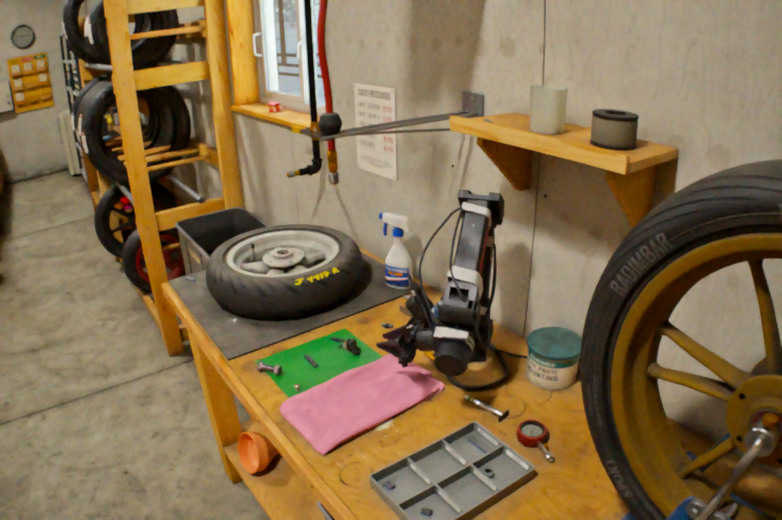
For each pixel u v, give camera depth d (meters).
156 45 2.602
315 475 0.968
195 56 2.903
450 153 1.423
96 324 3.142
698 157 0.875
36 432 2.219
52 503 1.841
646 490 0.680
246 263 1.676
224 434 1.914
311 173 1.929
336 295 1.496
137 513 1.845
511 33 1.144
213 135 2.952
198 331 1.438
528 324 1.353
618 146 0.874
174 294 1.635
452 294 1.031
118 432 2.267
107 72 3.473
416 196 1.594
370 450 1.028
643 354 0.678
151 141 3.424
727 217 0.503
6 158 6.303
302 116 2.177
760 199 0.467
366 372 1.231
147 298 3.264
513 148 1.157
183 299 1.592
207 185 3.282
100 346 2.918
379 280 1.677
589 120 1.049
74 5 2.821
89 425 2.297
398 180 1.645
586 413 0.742
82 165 6.476
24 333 3.027
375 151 1.696
